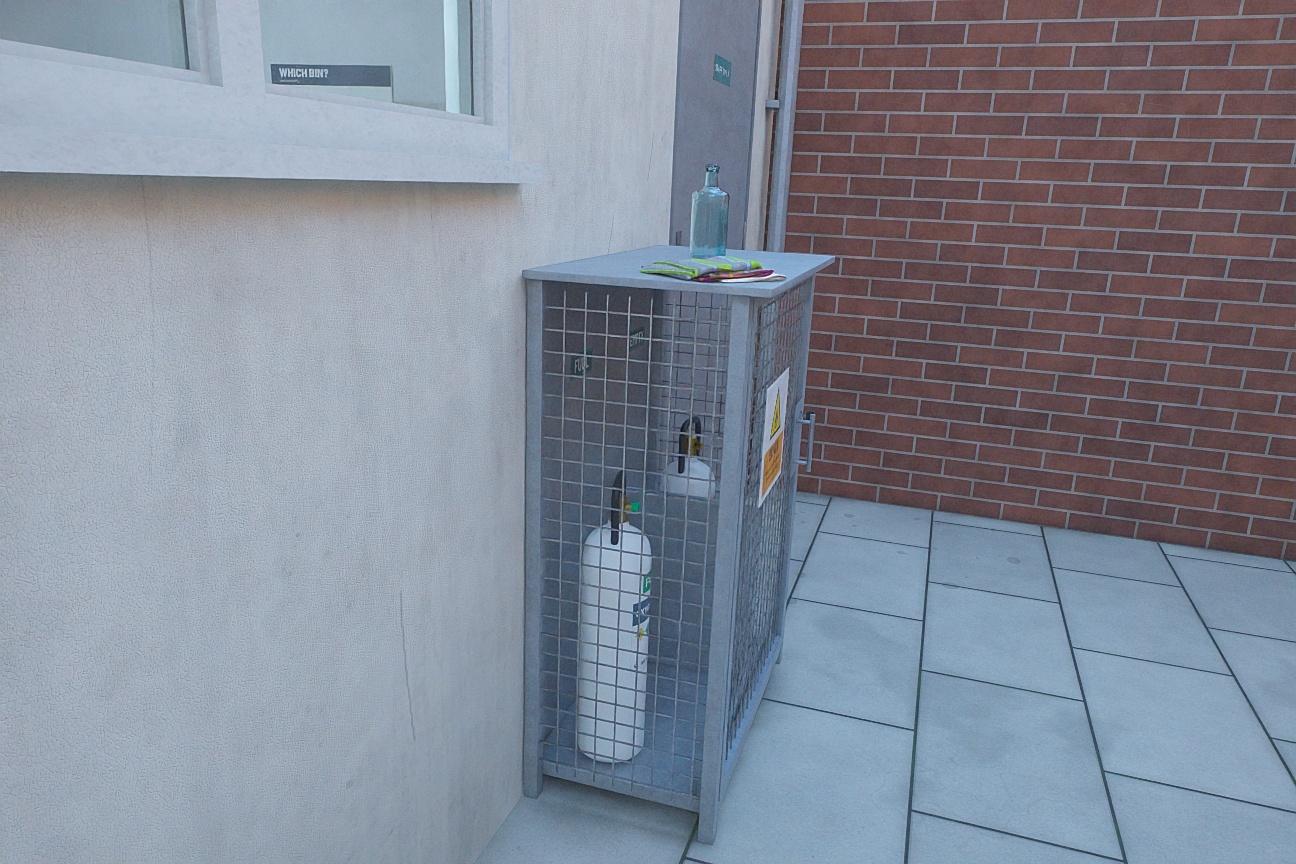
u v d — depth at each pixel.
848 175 3.461
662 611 2.249
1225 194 3.106
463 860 1.661
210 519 0.966
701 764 1.901
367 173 1.084
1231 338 3.202
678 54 2.290
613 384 2.105
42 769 0.815
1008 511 3.575
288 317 1.042
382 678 1.324
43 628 0.797
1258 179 3.068
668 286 1.511
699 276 1.530
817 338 3.644
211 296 0.930
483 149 1.429
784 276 1.575
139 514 0.878
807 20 3.377
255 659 1.060
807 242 3.566
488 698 1.677
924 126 3.340
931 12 3.246
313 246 1.069
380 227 1.188
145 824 0.935
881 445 3.667
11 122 0.724
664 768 1.883
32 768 0.805
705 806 1.757
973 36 3.224
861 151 3.426
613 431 2.145
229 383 0.968
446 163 1.247
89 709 0.853
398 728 1.385
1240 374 3.220
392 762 1.380
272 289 1.012
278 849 1.145
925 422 3.592
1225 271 3.159
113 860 0.902
